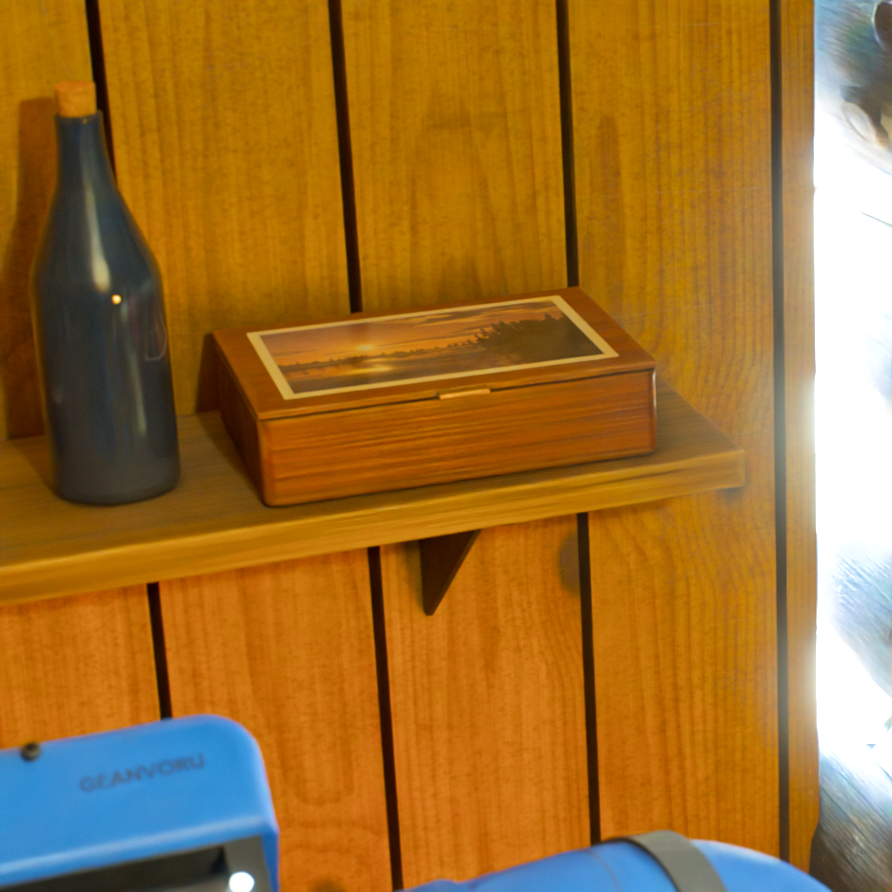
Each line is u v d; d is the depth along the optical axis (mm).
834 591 1742
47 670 1534
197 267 1488
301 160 1489
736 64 1567
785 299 1631
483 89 1514
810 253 1627
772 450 1664
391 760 1645
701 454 1430
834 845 1745
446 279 1545
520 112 1527
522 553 1623
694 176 1581
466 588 1616
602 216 1568
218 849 771
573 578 1641
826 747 1797
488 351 1432
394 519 1371
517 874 832
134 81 1440
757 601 1696
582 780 1692
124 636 1545
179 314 1493
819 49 1607
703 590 1679
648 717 1695
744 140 1586
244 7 1449
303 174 1492
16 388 1472
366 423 1368
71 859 756
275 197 1491
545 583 1635
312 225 1504
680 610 1678
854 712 1803
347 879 1654
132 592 1537
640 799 1714
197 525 1349
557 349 1433
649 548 1654
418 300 1543
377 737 1628
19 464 1438
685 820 1732
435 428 1382
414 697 1628
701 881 835
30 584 1311
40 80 1421
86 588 1322
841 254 1700
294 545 1356
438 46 1496
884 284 1641
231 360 1428
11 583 1307
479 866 1686
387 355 1429
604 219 1569
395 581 1597
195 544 1336
